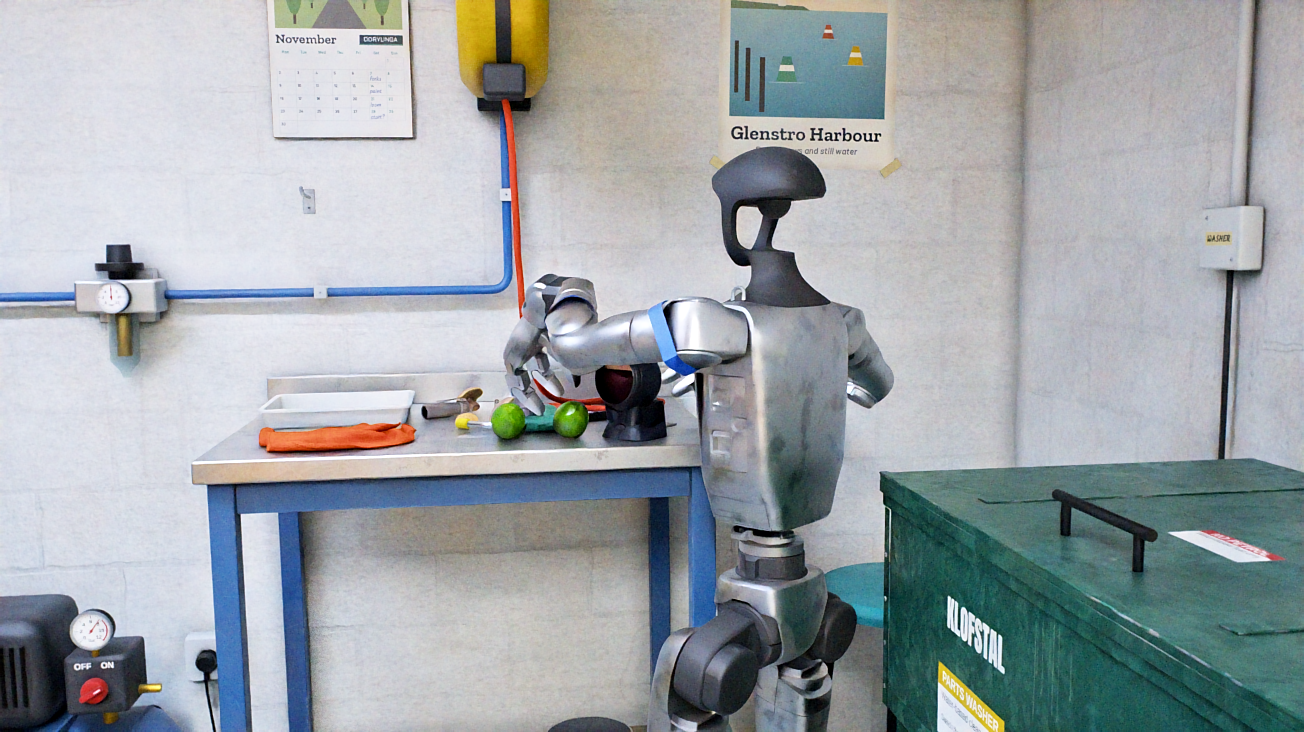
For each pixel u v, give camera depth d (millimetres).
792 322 1364
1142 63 1845
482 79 1850
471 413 2016
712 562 1715
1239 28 1567
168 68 2040
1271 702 717
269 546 2161
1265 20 1548
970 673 1207
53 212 2042
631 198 2178
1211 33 1666
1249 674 764
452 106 2114
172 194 2066
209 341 2103
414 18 2087
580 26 2129
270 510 1625
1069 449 2117
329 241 2112
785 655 1438
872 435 2298
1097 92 1985
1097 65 1983
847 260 2249
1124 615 886
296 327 2122
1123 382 1926
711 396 1396
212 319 2100
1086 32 2017
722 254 2214
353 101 2080
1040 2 2183
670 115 2170
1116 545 1092
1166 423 1805
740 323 1338
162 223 2069
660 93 2163
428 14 2090
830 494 1463
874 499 2314
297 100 2067
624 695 2290
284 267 2106
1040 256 2210
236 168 2075
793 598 1424
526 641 2250
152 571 2137
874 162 2233
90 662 1813
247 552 2157
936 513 1271
